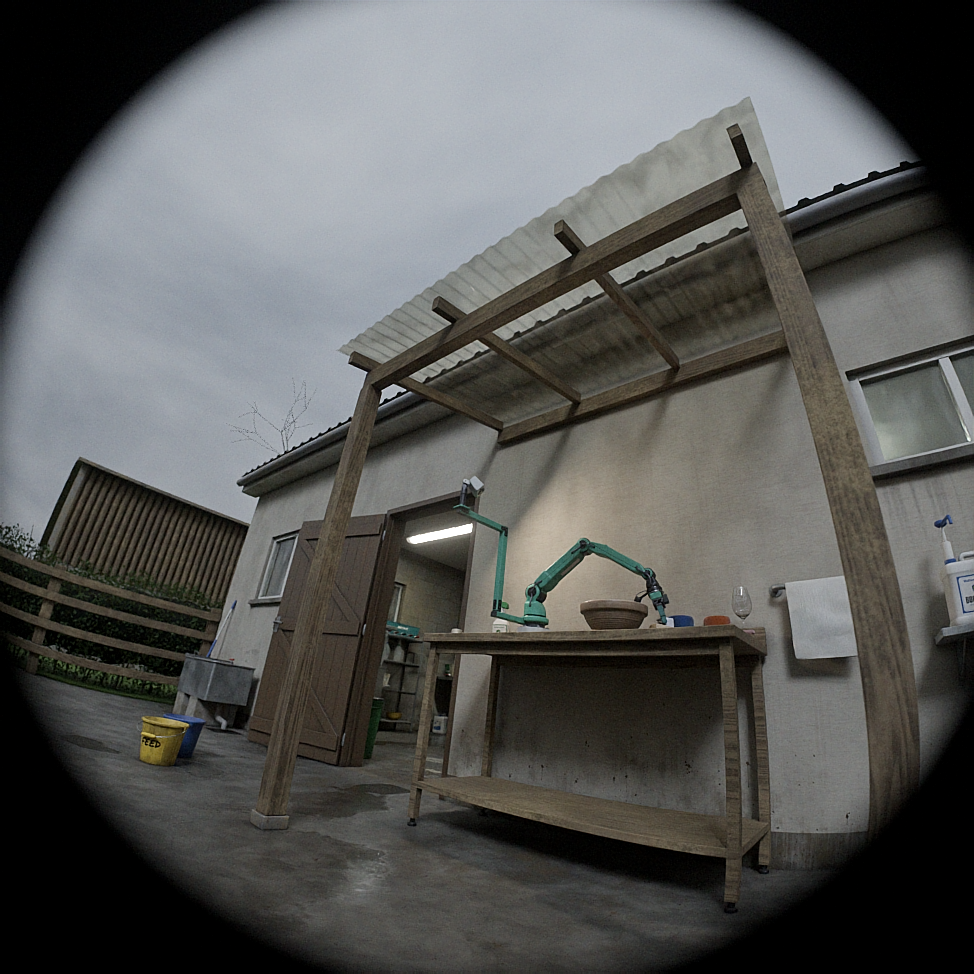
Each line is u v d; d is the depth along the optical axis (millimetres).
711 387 2561
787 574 1933
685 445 2521
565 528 2809
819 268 2396
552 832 2056
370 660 3615
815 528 1931
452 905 1158
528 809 1662
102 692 4514
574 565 2237
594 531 2668
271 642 3967
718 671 1951
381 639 3742
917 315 1949
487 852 1681
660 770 1921
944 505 1622
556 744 2276
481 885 1334
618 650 1707
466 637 2147
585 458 2935
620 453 2778
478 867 1501
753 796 1654
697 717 1924
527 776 2295
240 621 5216
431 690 2211
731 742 1334
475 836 1887
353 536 4119
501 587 2132
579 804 1819
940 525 1509
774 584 1948
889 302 2066
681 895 1291
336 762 3182
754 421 2317
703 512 2301
